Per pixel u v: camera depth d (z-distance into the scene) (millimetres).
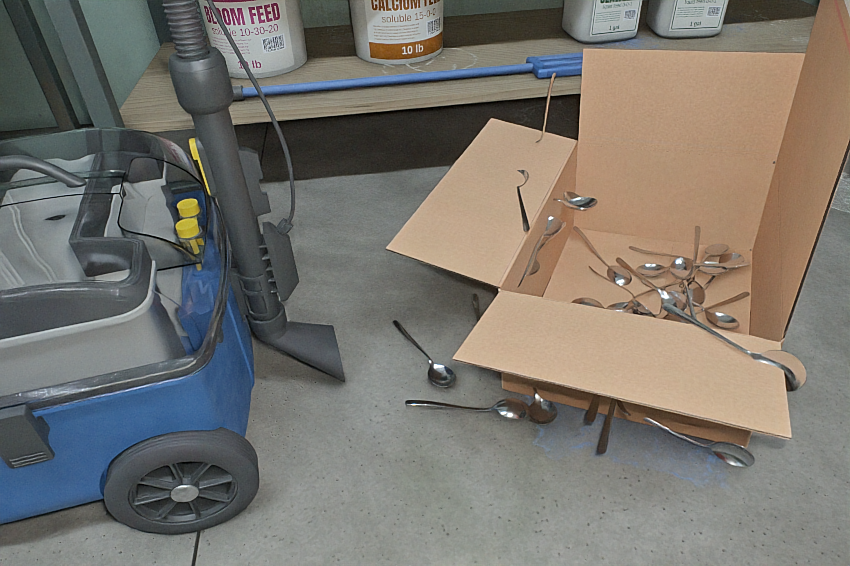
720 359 634
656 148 1050
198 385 625
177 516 720
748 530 714
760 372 613
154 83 1327
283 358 966
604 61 1000
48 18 1542
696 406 568
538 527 728
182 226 688
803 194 690
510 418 848
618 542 709
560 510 743
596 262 1108
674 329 689
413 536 725
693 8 1358
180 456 647
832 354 924
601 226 1184
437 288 1086
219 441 666
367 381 920
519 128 1119
